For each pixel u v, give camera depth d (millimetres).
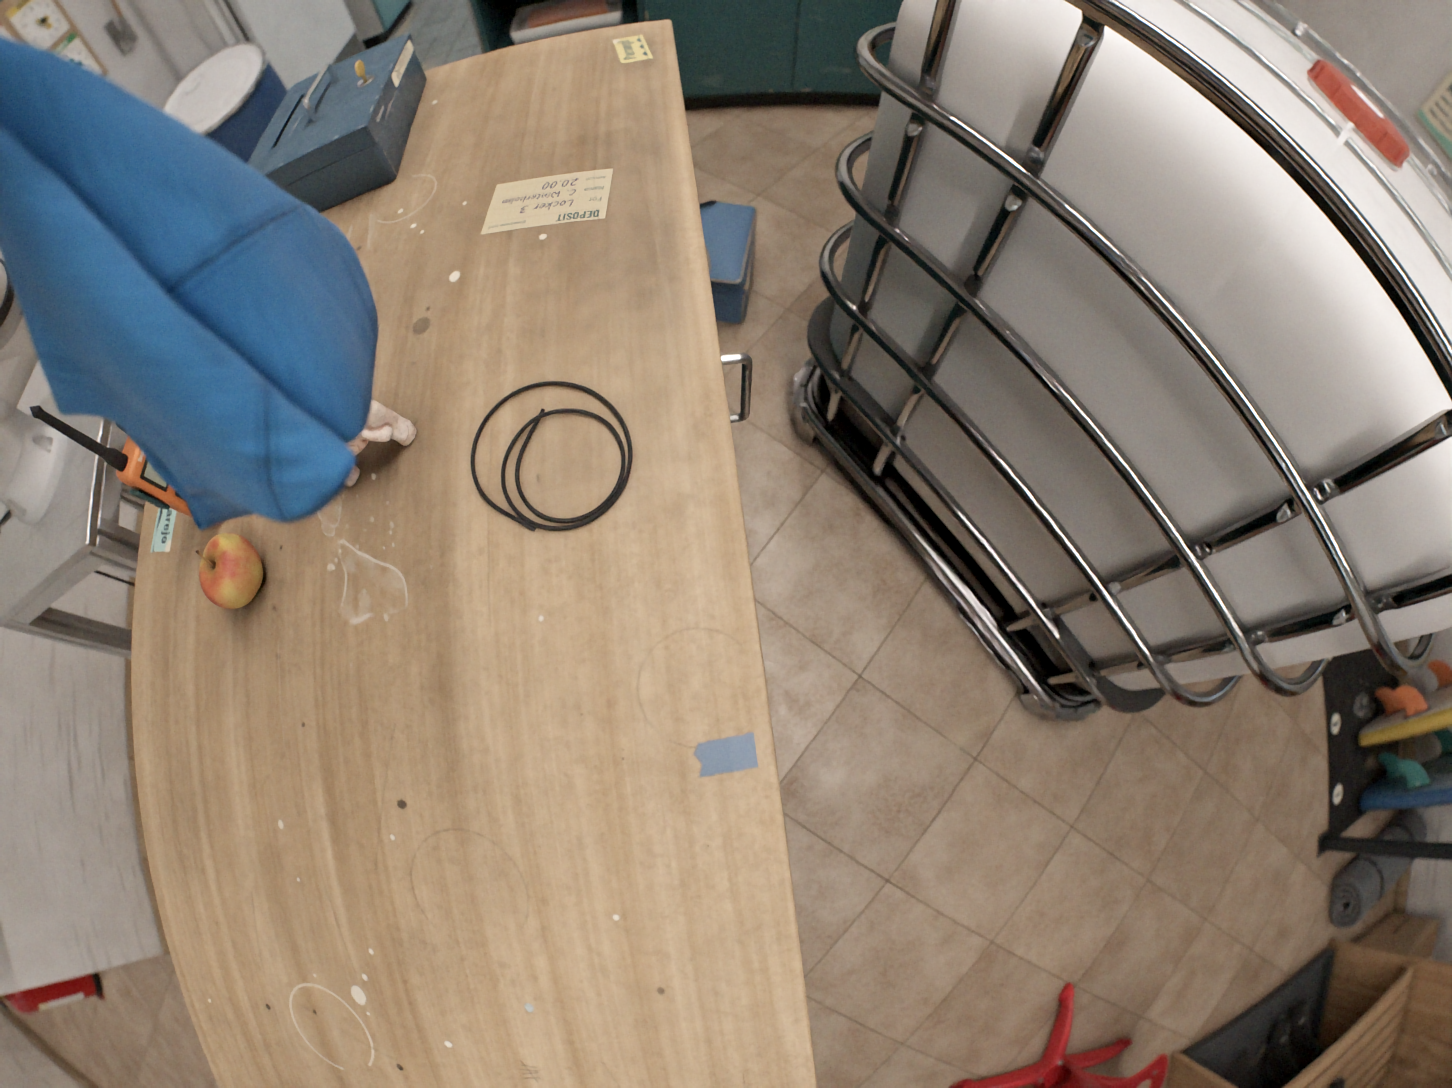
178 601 391
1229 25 356
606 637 390
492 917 338
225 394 110
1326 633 444
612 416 430
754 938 338
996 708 1264
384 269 476
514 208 491
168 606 389
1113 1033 1008
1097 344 567
